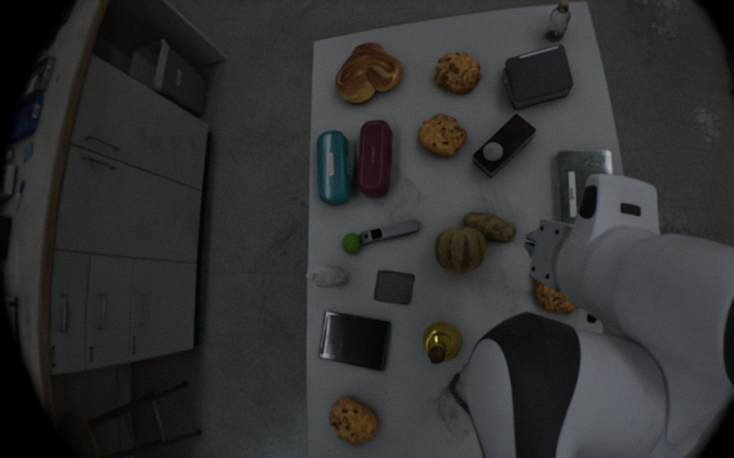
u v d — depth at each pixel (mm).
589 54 674
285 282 1731
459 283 664
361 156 710
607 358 199
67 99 1080
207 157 1961
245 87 2000
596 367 193
